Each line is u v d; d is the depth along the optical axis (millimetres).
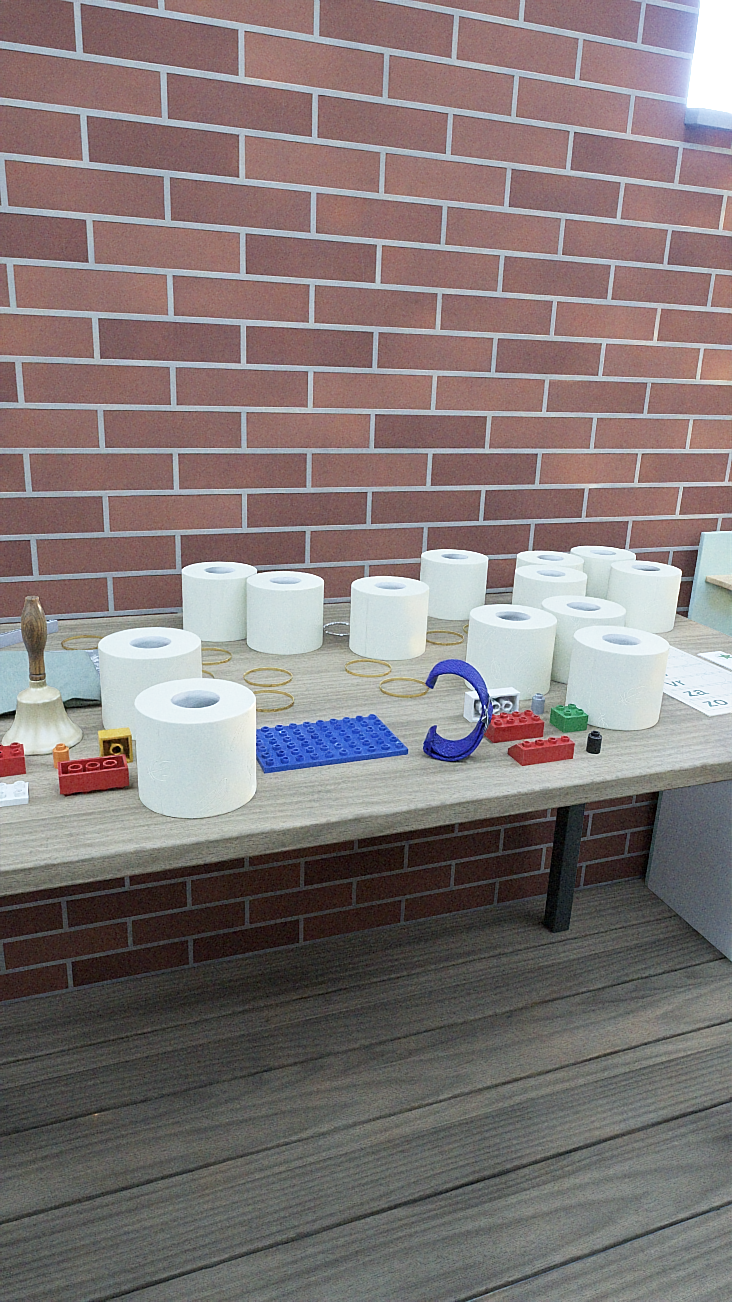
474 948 1747
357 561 1525
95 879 734
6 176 1173
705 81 1614
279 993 1603
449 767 908
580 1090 1414
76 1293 1082
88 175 1205
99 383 1292
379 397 1446
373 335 1411
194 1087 1396
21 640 1238
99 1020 1522
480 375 1496
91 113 1184
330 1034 1511
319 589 1232
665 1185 1255
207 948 1667
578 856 1758
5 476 1287
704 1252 1162
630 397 1612
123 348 1289
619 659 991
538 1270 1133
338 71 1273
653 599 1376
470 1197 1226
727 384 1677
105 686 942
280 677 1142
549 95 1389
